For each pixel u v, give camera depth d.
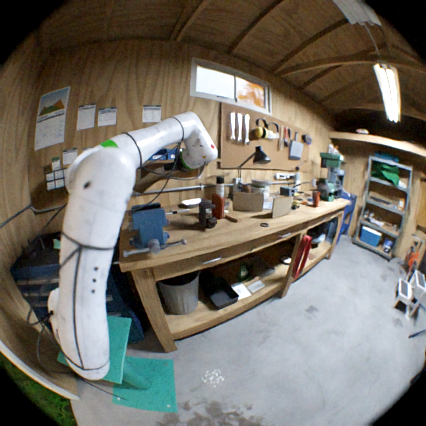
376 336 0.594
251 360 0.807
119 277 0.783
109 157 0.184
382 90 0.476
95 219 0.182
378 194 1.923
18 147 0.371
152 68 0.771
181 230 0.782
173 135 0.482
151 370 0.678
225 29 0.711
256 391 0.558
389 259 1.522
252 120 1.283
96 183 0.178
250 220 0.923
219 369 0.750
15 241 0.387
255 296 1.187
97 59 0.524
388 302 0.863
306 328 0.996
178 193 1.204
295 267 1.160
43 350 0.262
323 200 1.519
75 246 0.167
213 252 0.744
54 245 0.581
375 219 2.041
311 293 1.385
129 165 0.212
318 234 1.782
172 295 0.913
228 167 1.316
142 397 0.452
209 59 0.920
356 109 1.758
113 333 0.413
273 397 0.486
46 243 0.615
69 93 0.538
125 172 0.208
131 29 0.502
